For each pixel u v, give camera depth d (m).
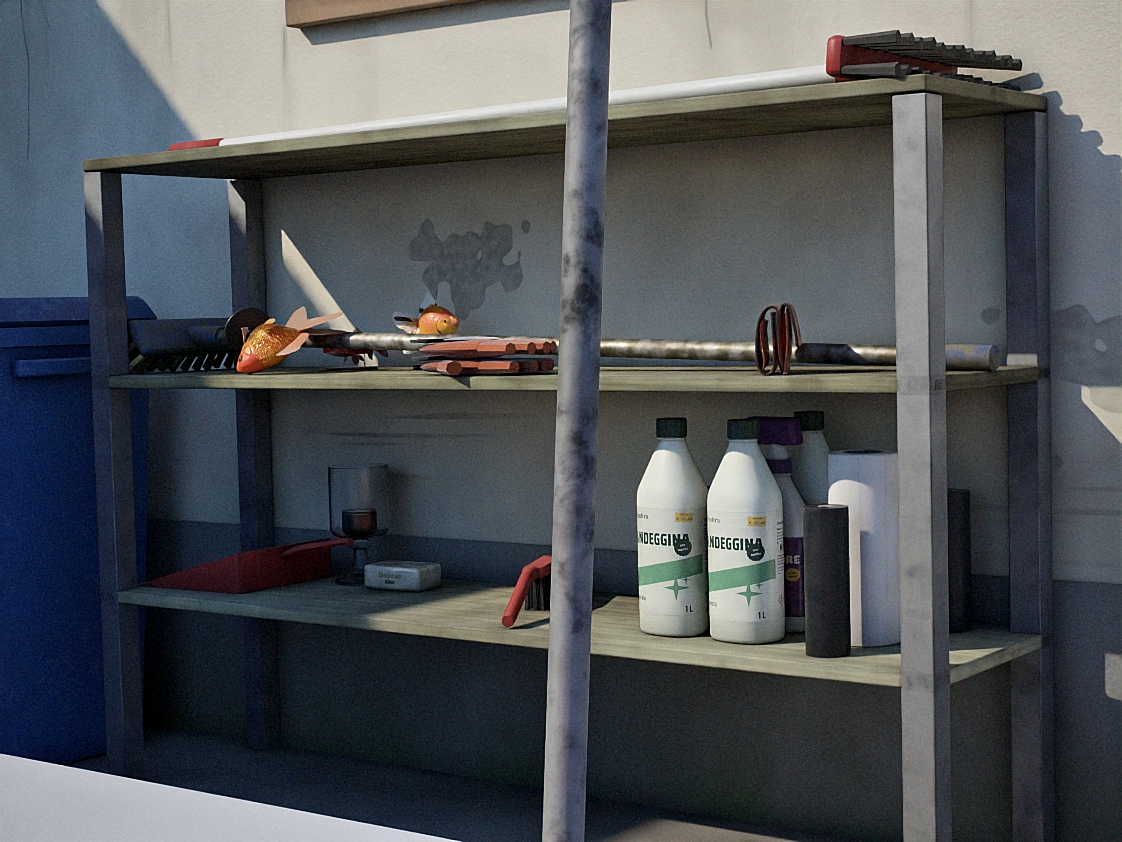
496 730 2.834
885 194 2.401
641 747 2.678
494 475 2.809
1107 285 2.237
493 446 2.807
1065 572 2.291
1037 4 2.266
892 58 2.160
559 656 1.117
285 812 0.497
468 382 2.399
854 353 2.232
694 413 2.593
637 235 2.630
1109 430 2.247
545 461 2.751
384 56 2.885
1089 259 2.248
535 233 2.735
